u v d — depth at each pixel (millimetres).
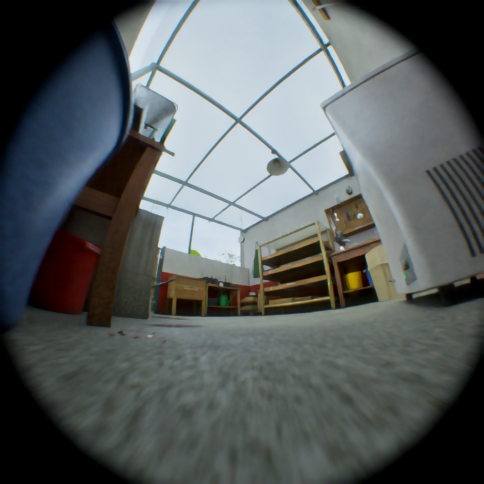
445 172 194
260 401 70
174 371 112
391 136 300
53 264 324
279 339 280
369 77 356
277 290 3011
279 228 4044
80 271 407
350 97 416
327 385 78
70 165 123
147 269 907
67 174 124
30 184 74
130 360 119
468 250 151
